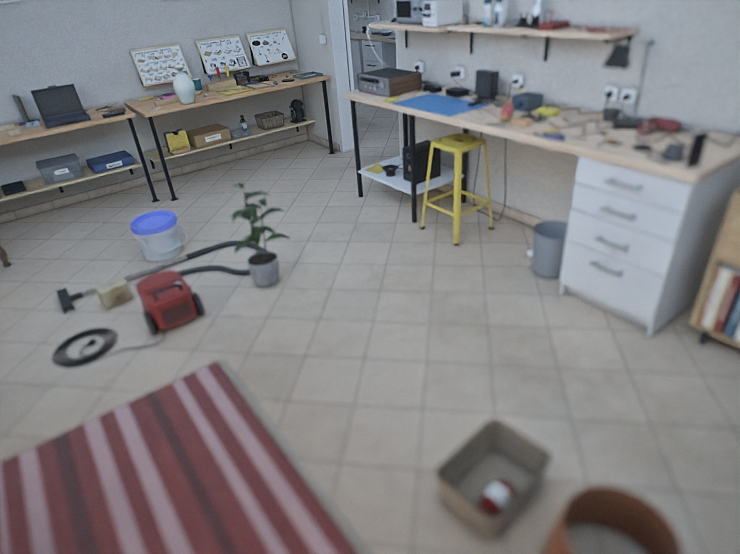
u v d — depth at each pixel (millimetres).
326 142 5493
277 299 2995
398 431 2081
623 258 2402
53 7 3979
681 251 2261
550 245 2835
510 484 1759
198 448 2075
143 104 4374
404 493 1835
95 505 1881
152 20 4418
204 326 2815
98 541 1757
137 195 4663
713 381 2189
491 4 2959
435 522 1732
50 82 4157
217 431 2146
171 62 4558
